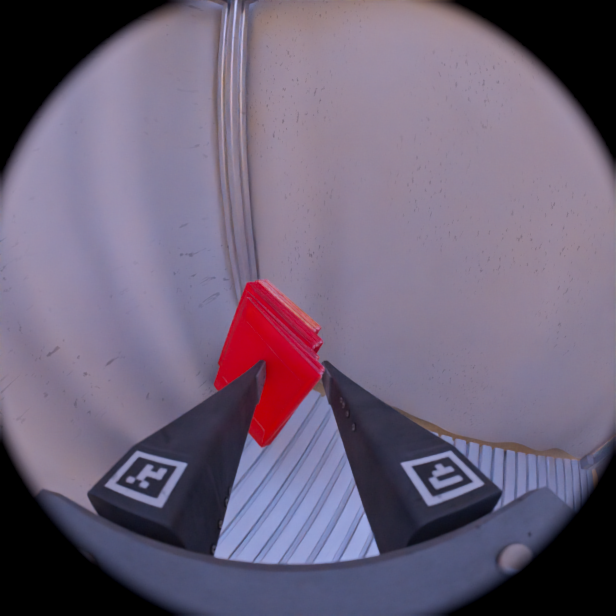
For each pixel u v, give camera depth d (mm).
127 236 206
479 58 101
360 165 237
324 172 269
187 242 299
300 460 353
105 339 200
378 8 102
